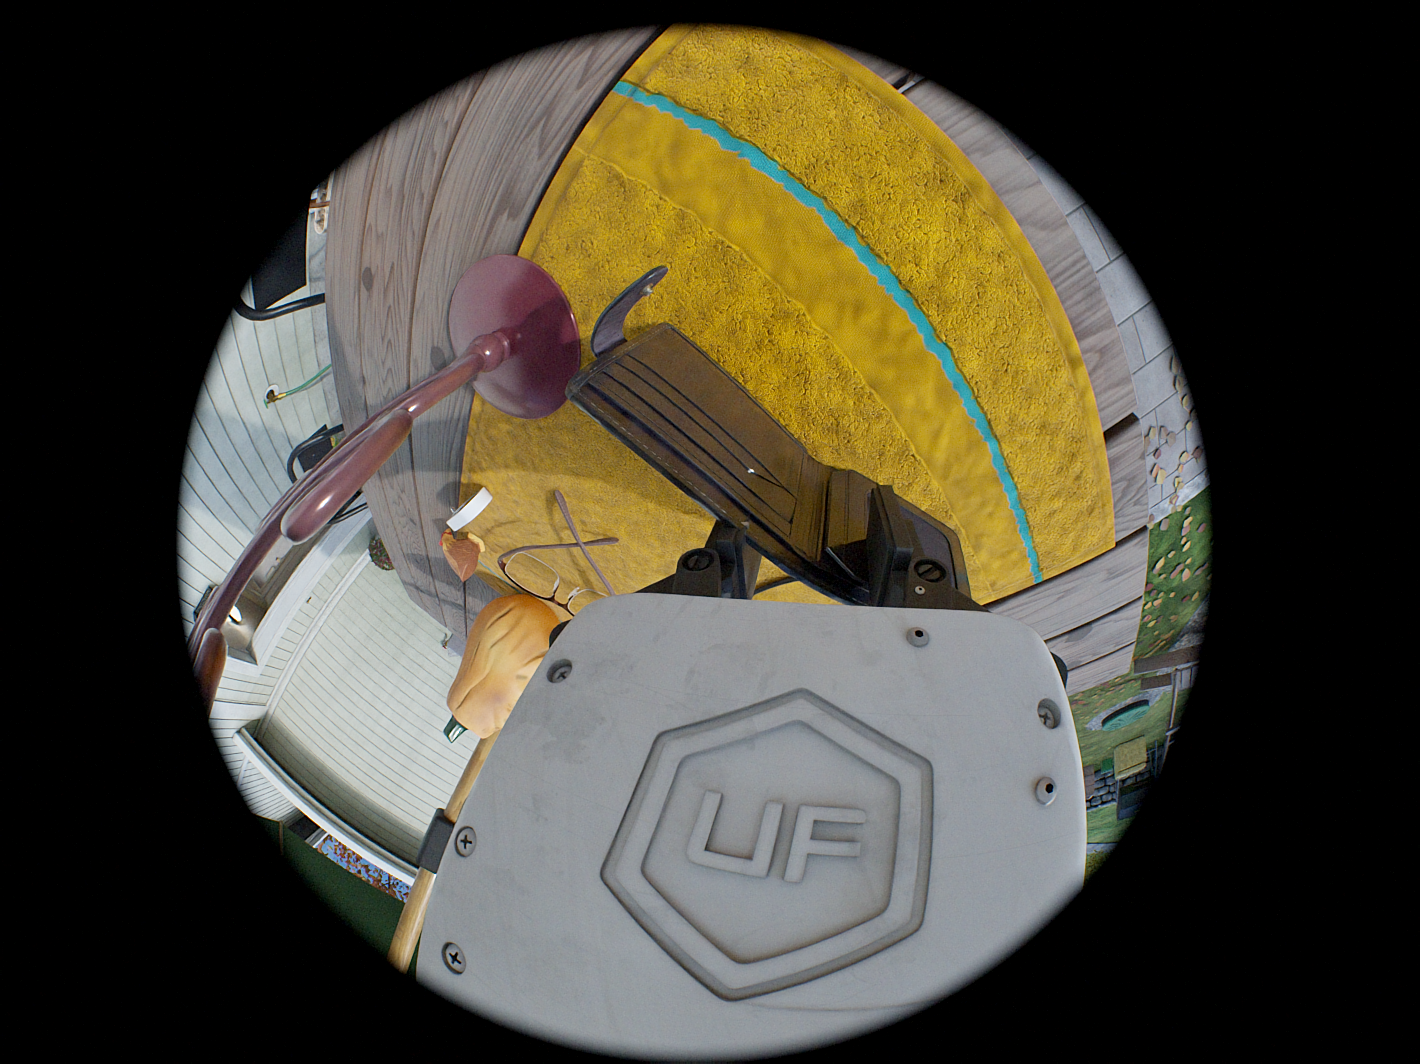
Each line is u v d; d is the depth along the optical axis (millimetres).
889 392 121
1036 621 174
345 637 2332
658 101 56
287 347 728
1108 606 134
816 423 144
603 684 53
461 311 141
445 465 271
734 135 65
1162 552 508
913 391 116
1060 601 154
